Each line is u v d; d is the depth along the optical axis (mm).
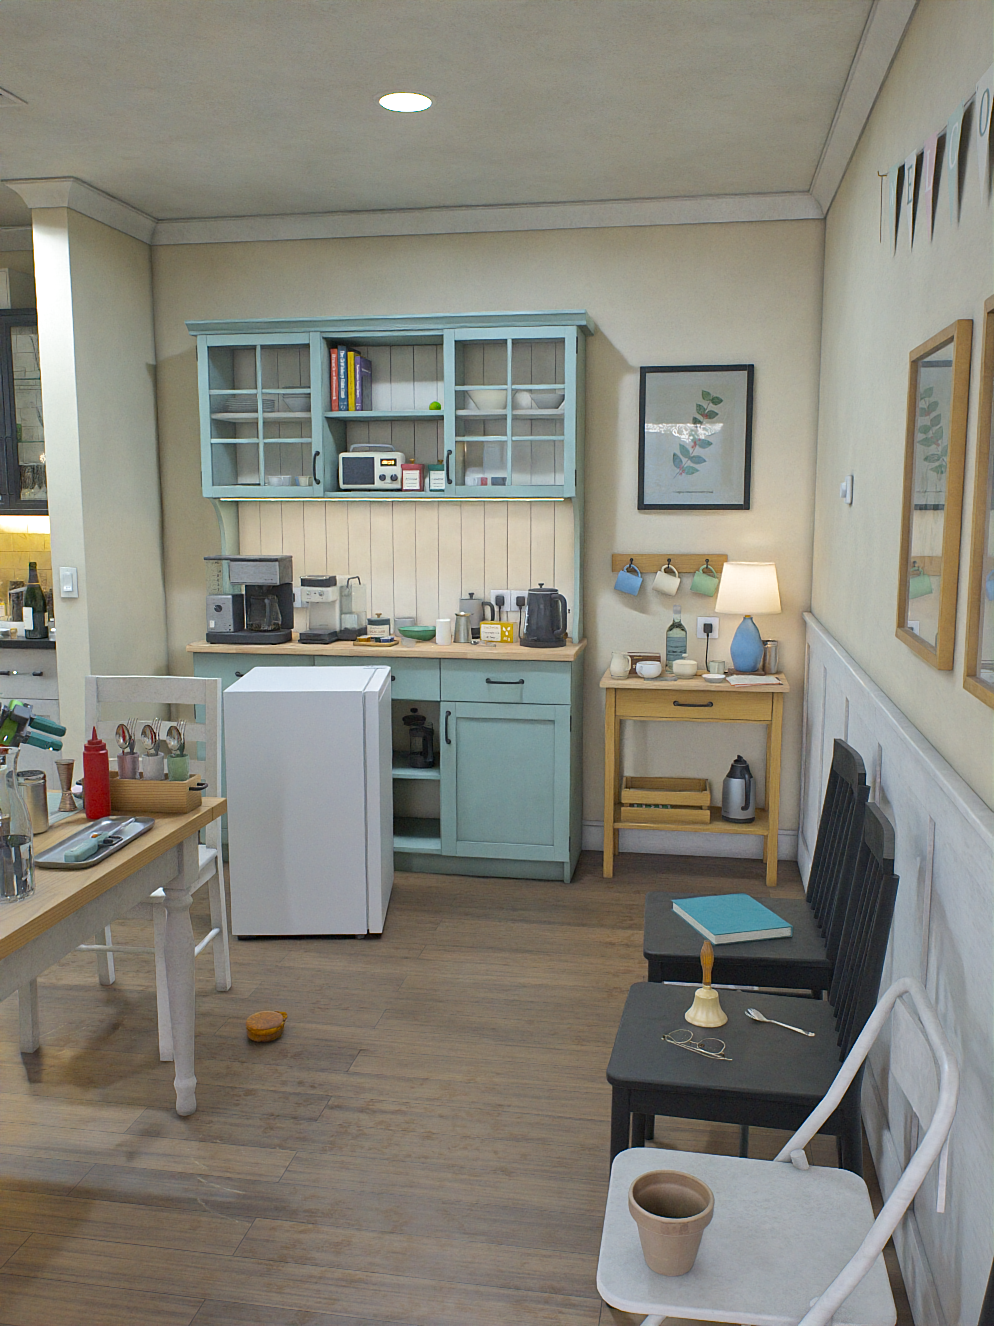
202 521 4999
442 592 4831
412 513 4805
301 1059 3075
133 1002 3422
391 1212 2417
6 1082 2955
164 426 4968
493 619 4723
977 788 1790
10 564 5175
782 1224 1642
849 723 3305
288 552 4921
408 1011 3361
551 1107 2832
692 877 4544
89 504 4429
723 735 4744
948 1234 1894
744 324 4503
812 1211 1671
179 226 4786
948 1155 1908
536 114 3467
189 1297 2160
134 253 4727
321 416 4497
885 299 2852
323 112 3448
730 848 4790
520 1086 2933
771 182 4218
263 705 3782
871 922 2127
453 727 4443
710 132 3639
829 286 4201
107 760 2634
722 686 4333
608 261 4557
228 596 4550
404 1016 3329
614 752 4482
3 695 4601
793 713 4683
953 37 2112
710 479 4597
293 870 3864
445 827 4506
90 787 2618
